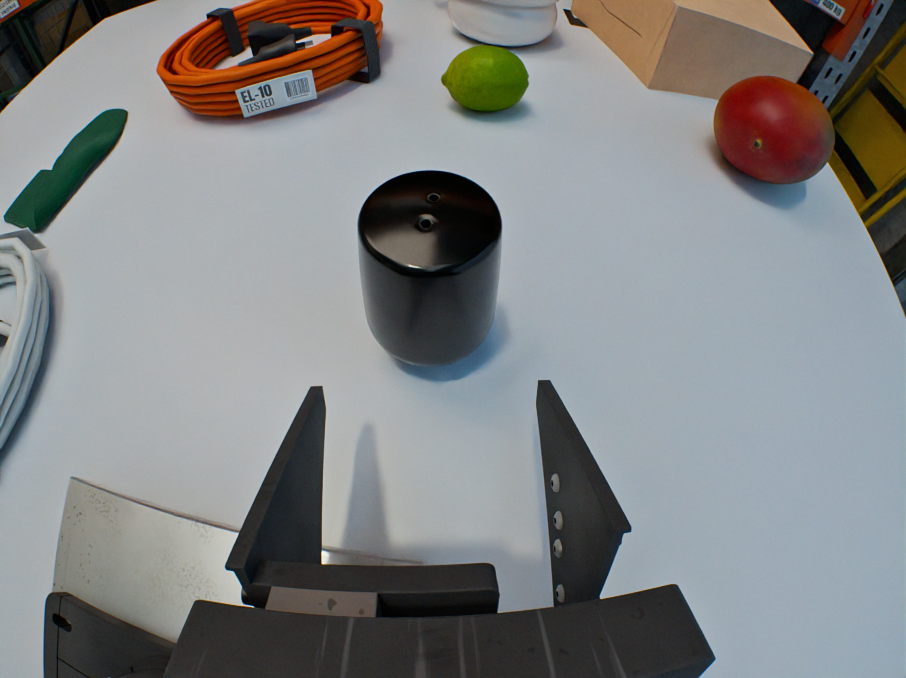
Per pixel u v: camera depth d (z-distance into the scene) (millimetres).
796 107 220
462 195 144
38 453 172
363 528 175
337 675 52
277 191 264
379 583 74
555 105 326
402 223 137
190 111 318
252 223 251
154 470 178
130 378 199
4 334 185
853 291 257
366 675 52
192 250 240
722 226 272
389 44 372
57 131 326
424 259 132
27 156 308
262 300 225
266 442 189
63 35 938
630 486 187
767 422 203
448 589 73
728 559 168
